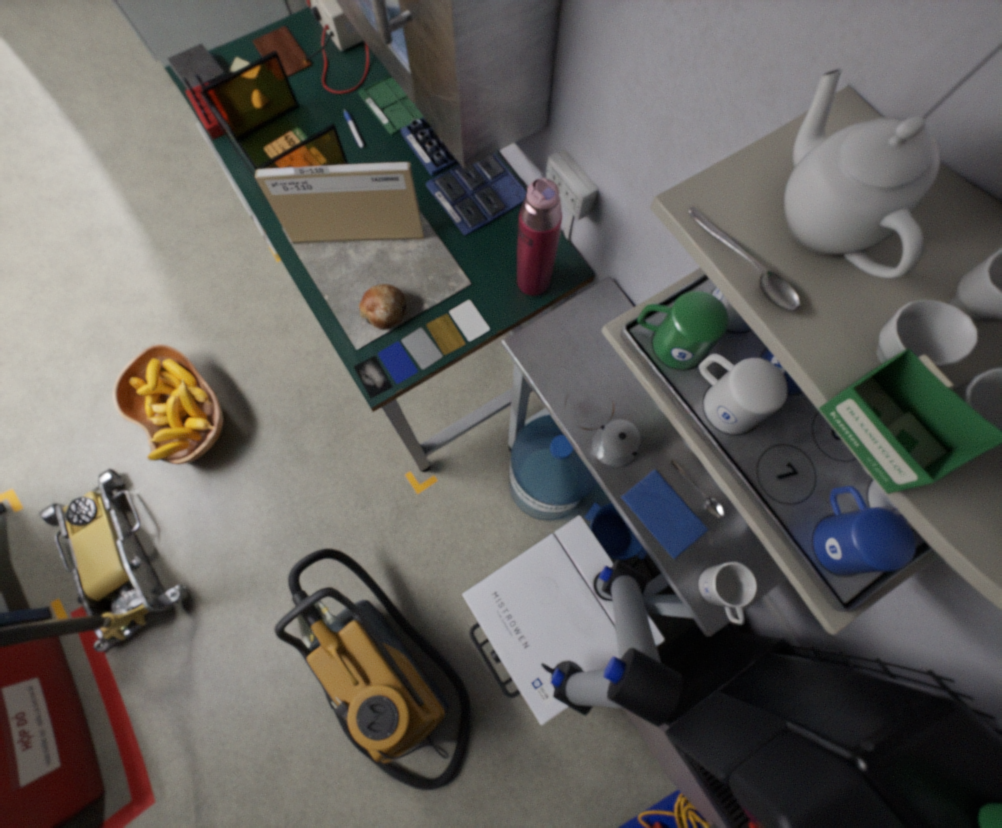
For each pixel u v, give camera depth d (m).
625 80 0.843
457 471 1.967
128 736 1.740
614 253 1.166
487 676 1.783
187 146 2.374
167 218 2.272
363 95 1.417
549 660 1.287
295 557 1.890
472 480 1.958
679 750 1.106
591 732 1.735
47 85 2.433
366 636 1.502
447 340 1.230
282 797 1.688
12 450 2.002
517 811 1.674
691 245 0.528
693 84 0.733
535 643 1.297
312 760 1.716
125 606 1.751
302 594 1.500
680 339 0.696
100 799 1.703
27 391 2.064
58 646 1.802
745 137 0.707
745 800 0.787
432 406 2.034
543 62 0.962
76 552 1.781
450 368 2.075
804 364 0.488
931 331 0.475
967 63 0.514
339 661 1.438
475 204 1.323
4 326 2.137
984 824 0.696
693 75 0.725
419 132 1.348
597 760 1.712
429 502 1.938
